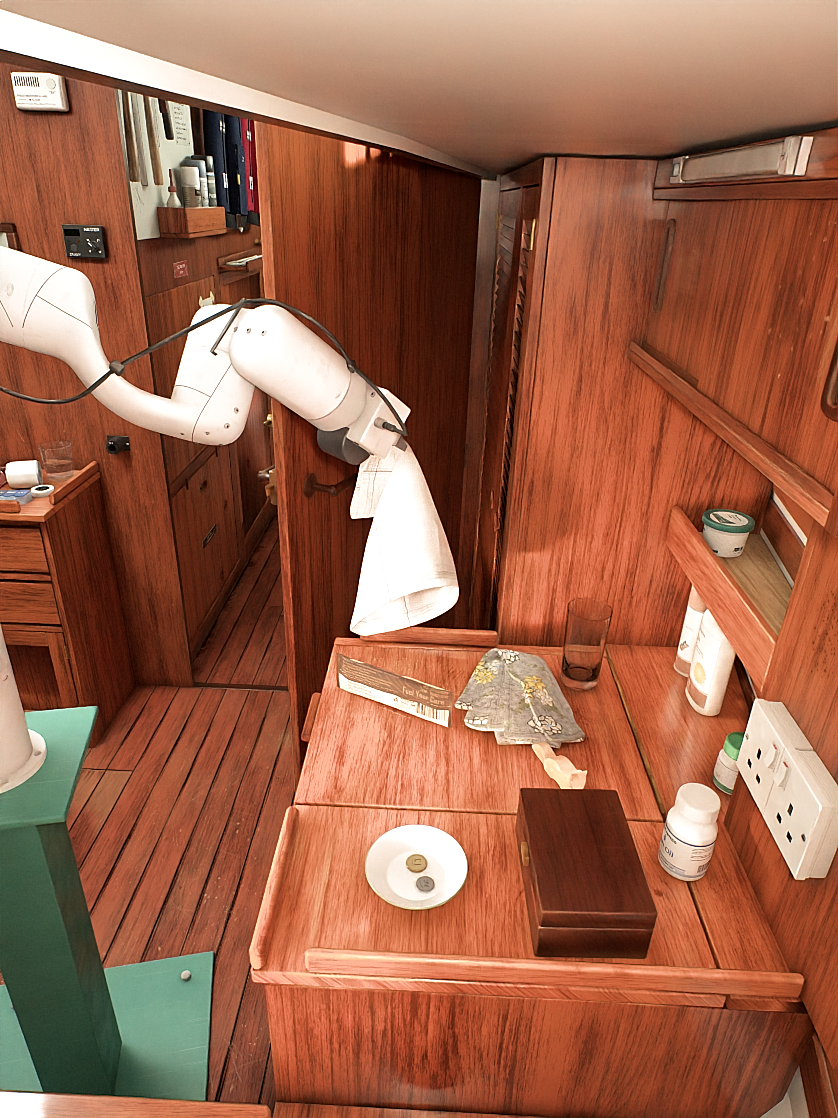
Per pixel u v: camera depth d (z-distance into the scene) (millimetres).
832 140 488
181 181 2079
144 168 1857
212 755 2031
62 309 657
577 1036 706
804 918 672
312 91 433
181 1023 1361
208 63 351
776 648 750
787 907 704
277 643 2548
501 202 1576
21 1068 1283
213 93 393
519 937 720
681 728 1017
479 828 844
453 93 422
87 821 1806
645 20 242
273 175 959
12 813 884
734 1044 703
